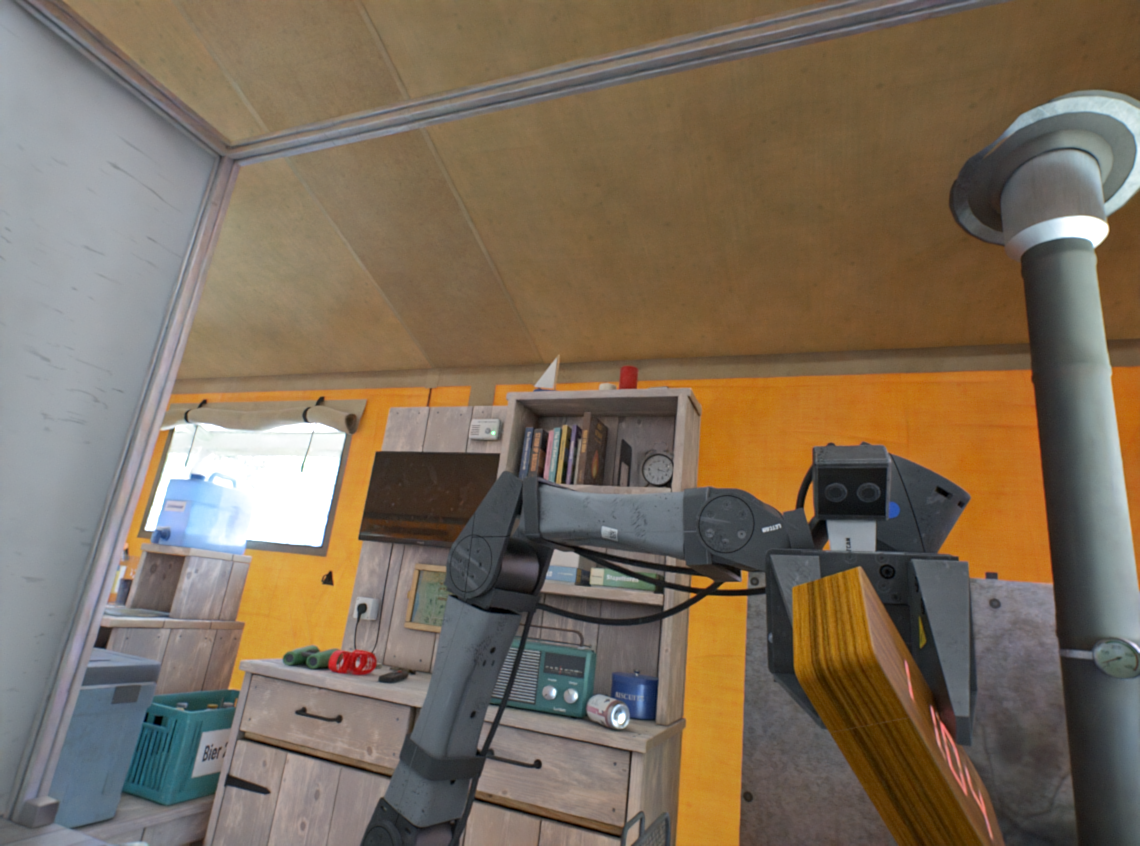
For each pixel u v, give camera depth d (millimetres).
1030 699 1522
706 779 1841
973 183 1491
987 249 1635
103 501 946
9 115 828
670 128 1540
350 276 2310
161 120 1023
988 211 1534
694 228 1769
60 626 892
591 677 1643
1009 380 1857
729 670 1909
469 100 903
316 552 2605
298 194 2045
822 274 1809
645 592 1788
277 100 1778
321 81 1693
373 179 1922
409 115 945
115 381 959
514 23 1441
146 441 964
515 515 587
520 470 2080
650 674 1876
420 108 937
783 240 1740
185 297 1017
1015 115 1355
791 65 1375
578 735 1483
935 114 1383
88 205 925
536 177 1773
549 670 1625
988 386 1872
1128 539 1159
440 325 2426
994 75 1296
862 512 384
